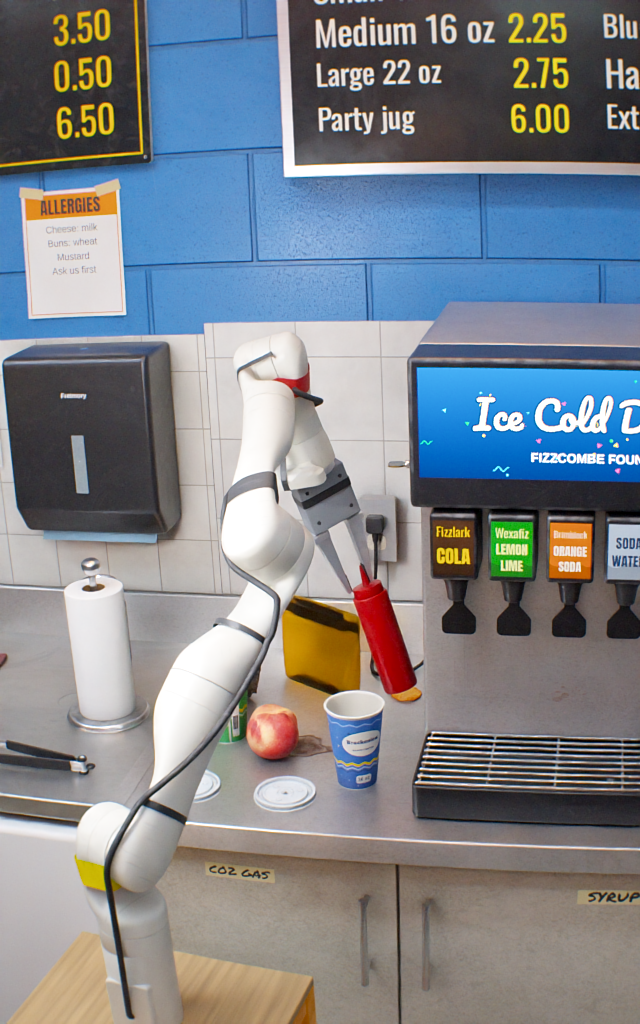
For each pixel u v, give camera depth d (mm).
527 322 1892
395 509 2269
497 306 2051
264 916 1887
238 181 2160
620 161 1977
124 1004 1495
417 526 2288
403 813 1813
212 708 1489
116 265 2250
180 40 2096
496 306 2051
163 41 2102
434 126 2020
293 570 1569
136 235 2227
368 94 2024
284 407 1687
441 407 1663
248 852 1802
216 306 2240
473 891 1799
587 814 1736
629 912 1761
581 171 1996
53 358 2192
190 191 2182
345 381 2230
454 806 1773
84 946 1719
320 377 2236
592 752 1888
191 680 1493
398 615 2335
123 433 2201
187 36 2091
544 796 1740
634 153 1968
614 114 1953
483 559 1800
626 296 2091
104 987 1626
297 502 1867
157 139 2162
